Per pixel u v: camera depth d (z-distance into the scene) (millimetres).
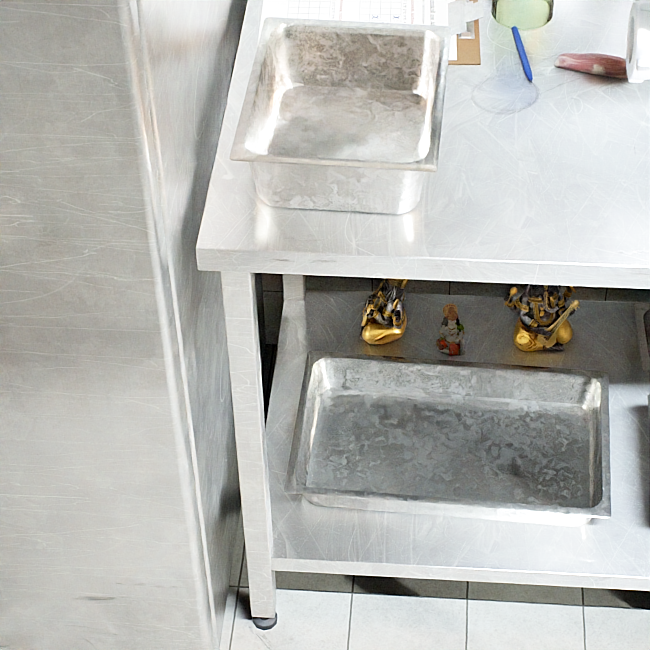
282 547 2505
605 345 2821
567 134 2137
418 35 2154
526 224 2003
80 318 1923
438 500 2487
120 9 1594
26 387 2023
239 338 2127
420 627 2628
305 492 2503
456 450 2646
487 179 2070
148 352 1957
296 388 2756
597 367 2782
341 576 2706
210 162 2214
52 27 1616
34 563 2304
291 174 1979
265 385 3036
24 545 2273
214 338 2334
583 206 2027
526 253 1963
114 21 1604
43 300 1905
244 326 2110
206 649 2437
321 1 2378
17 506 2207
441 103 2027
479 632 2619
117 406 2036
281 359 2808
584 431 2672
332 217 2019
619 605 2653
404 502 2516
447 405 2720
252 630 2629
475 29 2318
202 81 2107
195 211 2096
